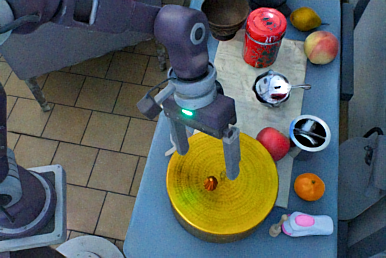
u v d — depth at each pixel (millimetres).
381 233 712
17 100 2006
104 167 1829
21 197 643
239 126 885
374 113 1534
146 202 800
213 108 552
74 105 1994
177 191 720
